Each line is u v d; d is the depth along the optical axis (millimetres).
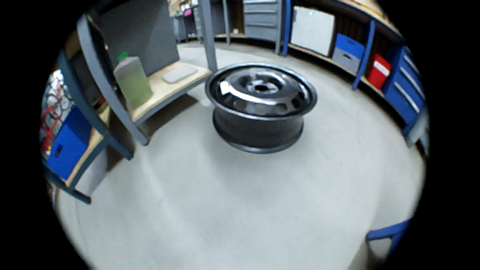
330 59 876
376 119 559
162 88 531
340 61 771
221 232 309
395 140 404
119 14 228
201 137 540
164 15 477
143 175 432
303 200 348
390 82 379
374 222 189
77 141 205
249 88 509
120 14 234
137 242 248
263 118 341
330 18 523
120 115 352
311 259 207
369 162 375
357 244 170
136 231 277
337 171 390
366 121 549
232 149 495
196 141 529
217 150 496
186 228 314
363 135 481
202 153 491
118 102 321
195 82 567
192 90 798
